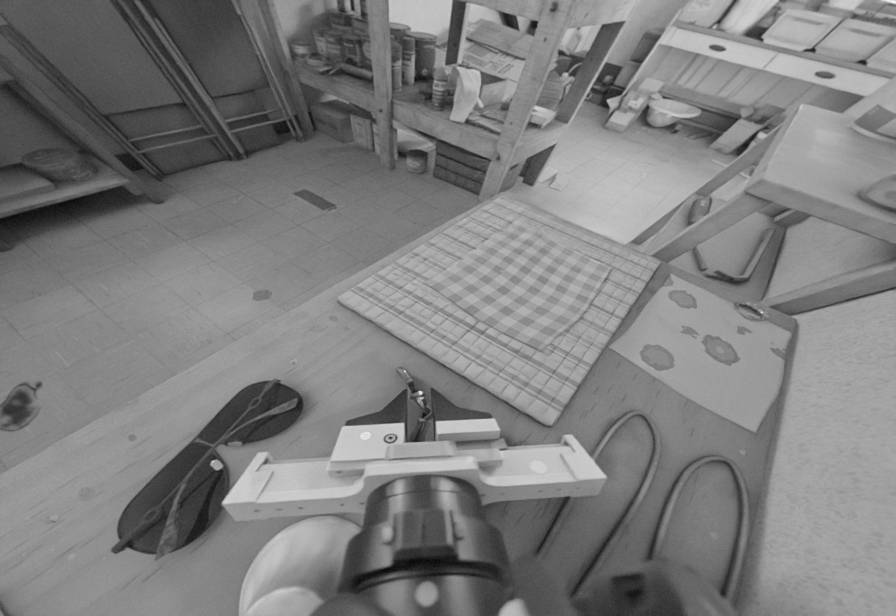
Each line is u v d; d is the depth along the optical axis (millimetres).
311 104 1789
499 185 1387
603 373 268
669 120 2460
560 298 300
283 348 249
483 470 140
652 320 311
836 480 200
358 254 1301
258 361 240
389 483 121
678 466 226
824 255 405
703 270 441
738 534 201
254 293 1116
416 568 87
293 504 127
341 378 239
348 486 132
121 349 941
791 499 210
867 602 151
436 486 116
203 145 1499
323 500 127
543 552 182
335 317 273
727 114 2539
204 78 1313
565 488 137
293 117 1670
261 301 1103
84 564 162
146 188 1274
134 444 197
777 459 239
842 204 253
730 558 195
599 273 329
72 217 1252
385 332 269
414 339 255
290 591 130
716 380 275
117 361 917
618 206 1768
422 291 288
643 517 203
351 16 1492
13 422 792
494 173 1334
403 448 132
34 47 976
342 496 127
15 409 811
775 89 2303
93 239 1193
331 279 1201
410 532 89
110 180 1194
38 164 1083
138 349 947
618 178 1978
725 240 499
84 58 1057
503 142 1190
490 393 245
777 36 1830
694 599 56
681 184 2023
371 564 88
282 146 1766
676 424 246
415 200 1585
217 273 1158
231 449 201
